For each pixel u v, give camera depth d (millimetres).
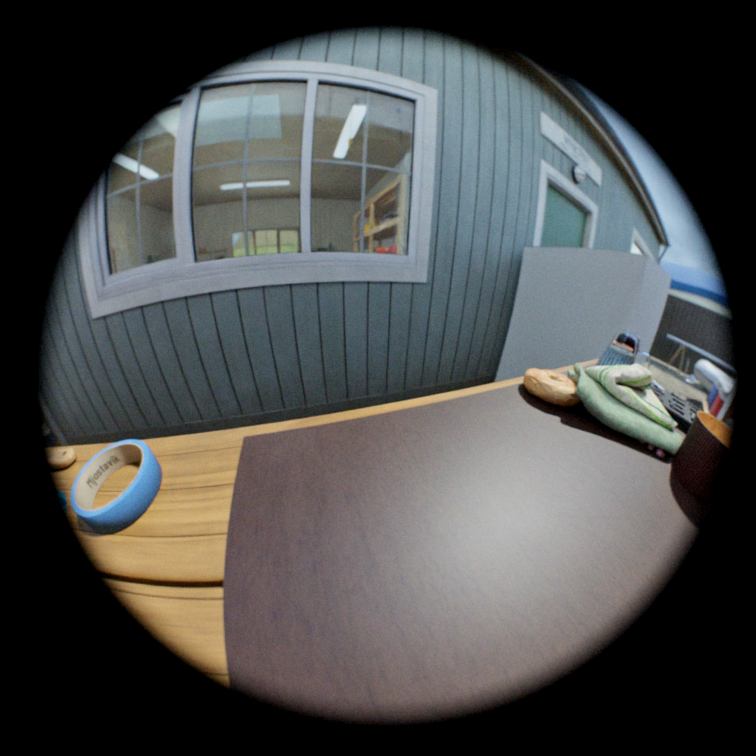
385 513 140
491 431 221
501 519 133
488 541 119
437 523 133
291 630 69
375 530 128
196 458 163
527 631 65
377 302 1335
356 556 112
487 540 120
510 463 181
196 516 116
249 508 131
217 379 1169
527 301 1516
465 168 1081
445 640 69
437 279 1401
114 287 680
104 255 585
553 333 1302
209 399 1197
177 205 687
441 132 921
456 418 241
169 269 804
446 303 1512
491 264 1489
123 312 761
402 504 147
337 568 104
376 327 1411
